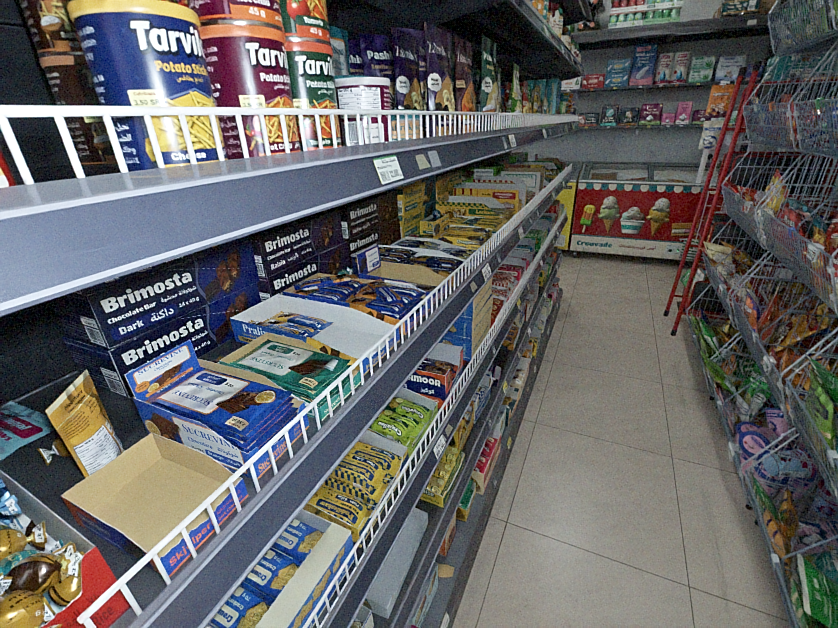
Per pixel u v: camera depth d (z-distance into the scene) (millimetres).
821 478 1464
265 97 348
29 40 489
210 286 633
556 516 1515
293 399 471
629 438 1868
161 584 317
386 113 487
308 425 480
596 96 4189
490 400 1431
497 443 1487
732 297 1807
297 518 659
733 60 3428
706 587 1263
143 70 258
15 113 188
